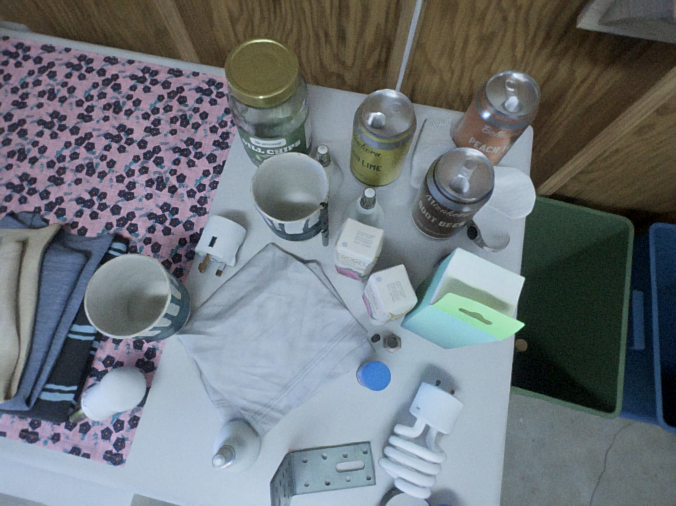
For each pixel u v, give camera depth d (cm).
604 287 86.4
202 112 54.3
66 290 43.9
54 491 43.2
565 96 78.2
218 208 50.4
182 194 50.9
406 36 62.3
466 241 48.8
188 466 42.1
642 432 120.3
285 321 45.4
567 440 119.8
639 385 80.1
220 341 43.4
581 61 70.0
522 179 50.2
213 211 50.3
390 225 49.5
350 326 45.5
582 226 90.7
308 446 42.5
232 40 83.9
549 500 115.4
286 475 37.8
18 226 48.0
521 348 96.5
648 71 63.4
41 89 55.6
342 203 50.4
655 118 78.4
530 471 117.6
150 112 54.4
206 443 42.7
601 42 65.8
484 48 71.9
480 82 79.6
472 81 79.8
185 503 41.3
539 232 98.4
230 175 51.7
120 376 40.1
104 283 39.0
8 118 54.4
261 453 42.3
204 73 56.2
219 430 43.0
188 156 52.4
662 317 112.9
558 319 100.1
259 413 42.6
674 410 103.9
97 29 90.1
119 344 45.6
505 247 47.3
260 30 79.6
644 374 79.2
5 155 52.7
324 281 47.1
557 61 71.1
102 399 39.5
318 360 44.4
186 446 42.6
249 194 50.9
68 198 50.9
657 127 80.5
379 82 85.8
